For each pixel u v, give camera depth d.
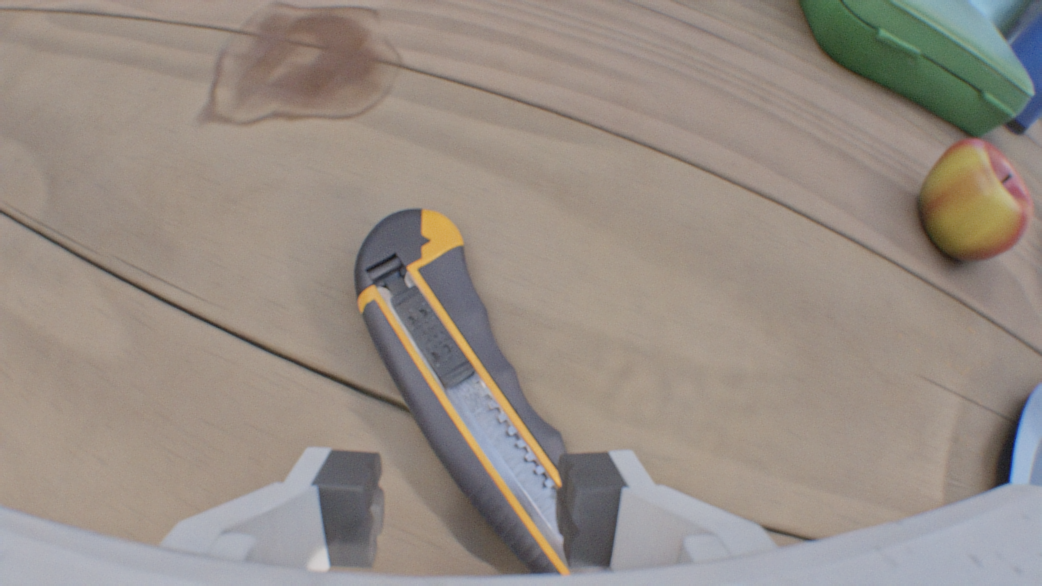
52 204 0.175
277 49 0.224
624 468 0.087
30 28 0.228
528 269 0.187
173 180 0.187
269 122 0.204
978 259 0.202
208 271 0.172
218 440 0.148
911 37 0.238
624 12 0.268
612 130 0.224
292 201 0.188
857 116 0.264
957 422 0.183
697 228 0.205
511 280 0.185
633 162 0.216
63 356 0.149
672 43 0.261
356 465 0.085
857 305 0.201
